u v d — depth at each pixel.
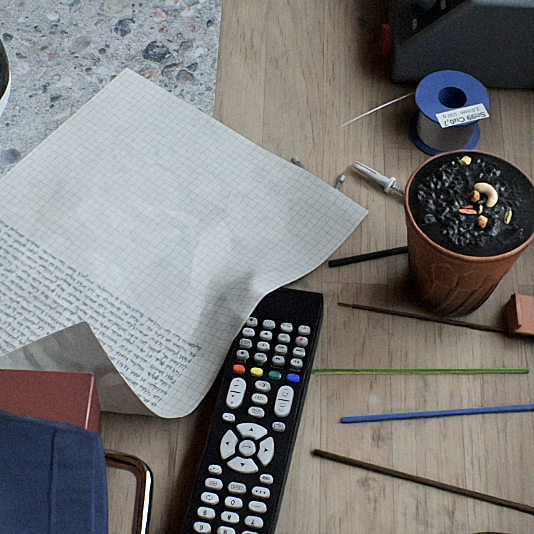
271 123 0.815
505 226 0.659
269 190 0.782
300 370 0.682
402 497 0.665
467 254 0.647
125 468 0.636
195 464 0.672
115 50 0.847
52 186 0.776
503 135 0.816
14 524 0.578
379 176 0.782
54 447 0.605
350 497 0.664
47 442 0.607
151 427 0.684
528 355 0.719
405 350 0.718
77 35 0.854
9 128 0.803
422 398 0.700
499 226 0.658
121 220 0.762
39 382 0.629
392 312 0.730
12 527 0.577
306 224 0.768
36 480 0.595
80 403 0.623
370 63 0.850
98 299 0.729
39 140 0.798
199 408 0.692
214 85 0.831
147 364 0.704
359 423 0.690
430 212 0.663
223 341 0.701
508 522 0.659
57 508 0.587
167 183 0.781
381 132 0.814
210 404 0.694
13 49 0.844
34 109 0.813
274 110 0.822
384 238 0.764
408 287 0.744
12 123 0.806
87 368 0.643
